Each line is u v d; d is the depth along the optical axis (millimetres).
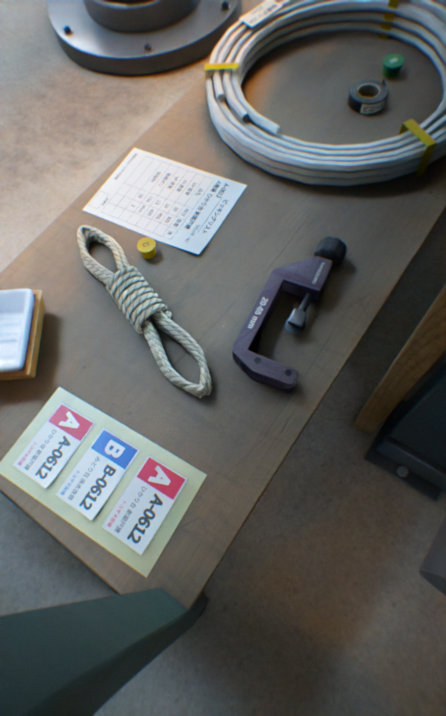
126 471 500
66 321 596
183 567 454
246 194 663
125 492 490
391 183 646
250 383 533
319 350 544
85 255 613
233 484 484
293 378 498
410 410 551
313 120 718
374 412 626
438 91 719
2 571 669
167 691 587
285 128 716
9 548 682
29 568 667
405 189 639
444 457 590
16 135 1100
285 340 554
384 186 645
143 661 309
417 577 616
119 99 1123
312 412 511
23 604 647
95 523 480
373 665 579
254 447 500
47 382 559
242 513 471
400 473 659
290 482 686
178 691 585
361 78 751
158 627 302
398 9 751
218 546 459
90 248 646
